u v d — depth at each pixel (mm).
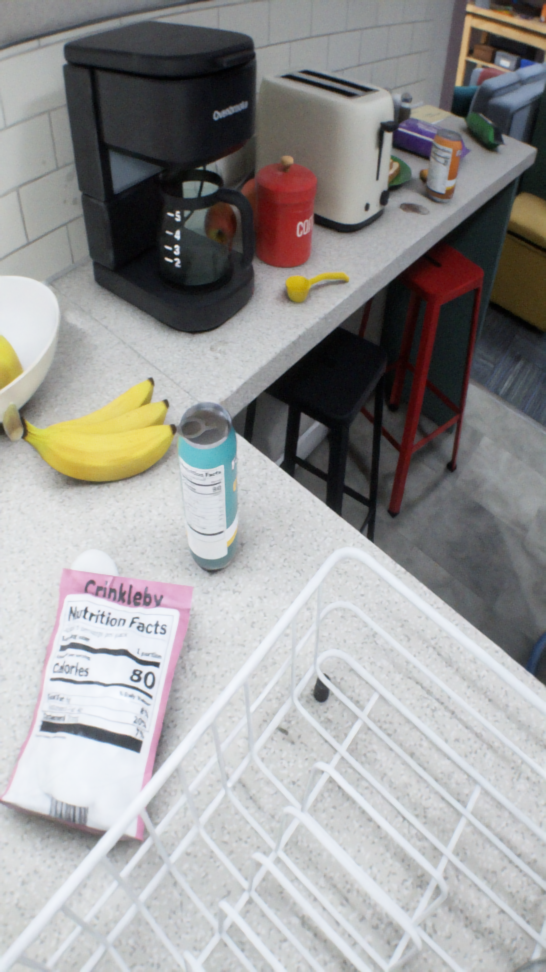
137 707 382
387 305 1977
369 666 458
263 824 380
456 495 1845
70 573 455
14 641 458
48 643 431
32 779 361
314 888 334
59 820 348
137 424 580
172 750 410
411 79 1453
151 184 759
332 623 482
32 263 789
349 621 483
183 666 453
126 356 707
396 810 387
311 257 883
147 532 536
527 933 332
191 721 425
